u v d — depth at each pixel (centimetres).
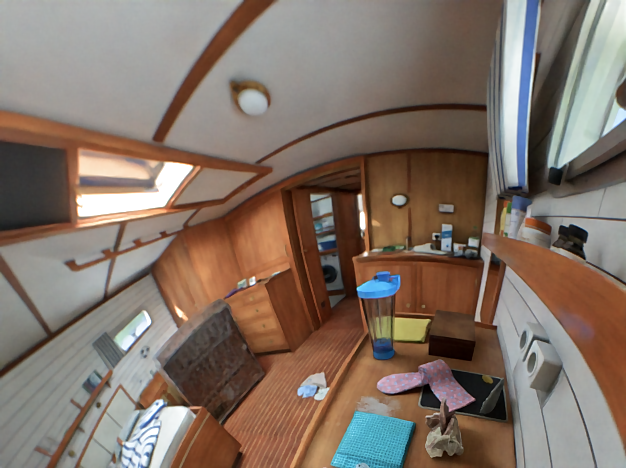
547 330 29.3
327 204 129.6
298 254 123.2
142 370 85.8
